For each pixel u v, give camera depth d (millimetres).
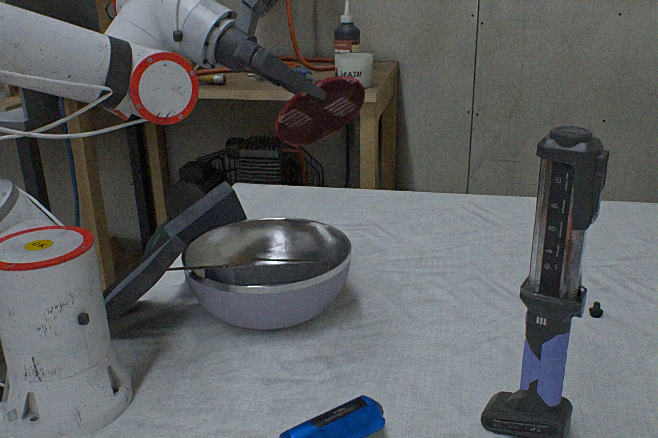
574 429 743
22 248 721
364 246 1231
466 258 1173
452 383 828
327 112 824
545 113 2070
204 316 998
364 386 826
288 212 1405
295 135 838
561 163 611
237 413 781
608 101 2020
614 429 742
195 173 2053
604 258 1162
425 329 950
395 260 1171
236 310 897
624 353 883
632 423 751
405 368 861
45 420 730
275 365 873
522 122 2094
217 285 886
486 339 922
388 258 1179
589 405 783
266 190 1544
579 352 888
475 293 1050
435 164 2200
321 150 2261
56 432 734
